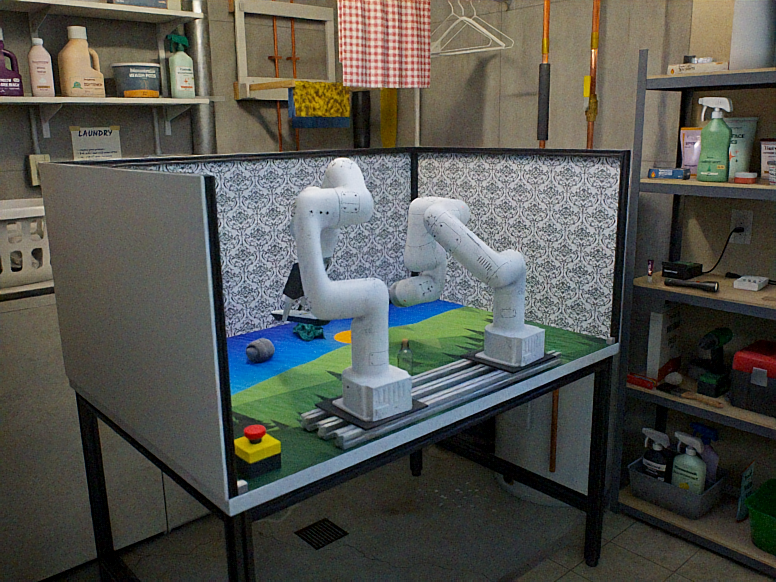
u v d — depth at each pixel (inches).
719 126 79.36
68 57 97.51
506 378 67.25
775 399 80.84
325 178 59.56
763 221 89.00
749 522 90.49
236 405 63.17
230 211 81.52
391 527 95.13
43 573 82.46
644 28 96.57
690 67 83.56
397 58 97.72
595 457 82.95
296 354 77.26
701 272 92.95
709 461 93.88
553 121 110.33
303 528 95.21
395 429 57.62
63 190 62.16
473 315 92.07
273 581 84.04
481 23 117.91
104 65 108.16
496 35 115.96
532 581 83.26
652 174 86.39
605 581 82.98
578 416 96.22
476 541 91.57
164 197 46.14
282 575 85.16
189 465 50.53
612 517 96.58
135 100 101.85
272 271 86.82
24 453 78.82
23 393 77.71
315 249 54.62
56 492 81.98
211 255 43.14
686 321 99.12
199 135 116.86
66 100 95.54
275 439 51.26
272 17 126.27
